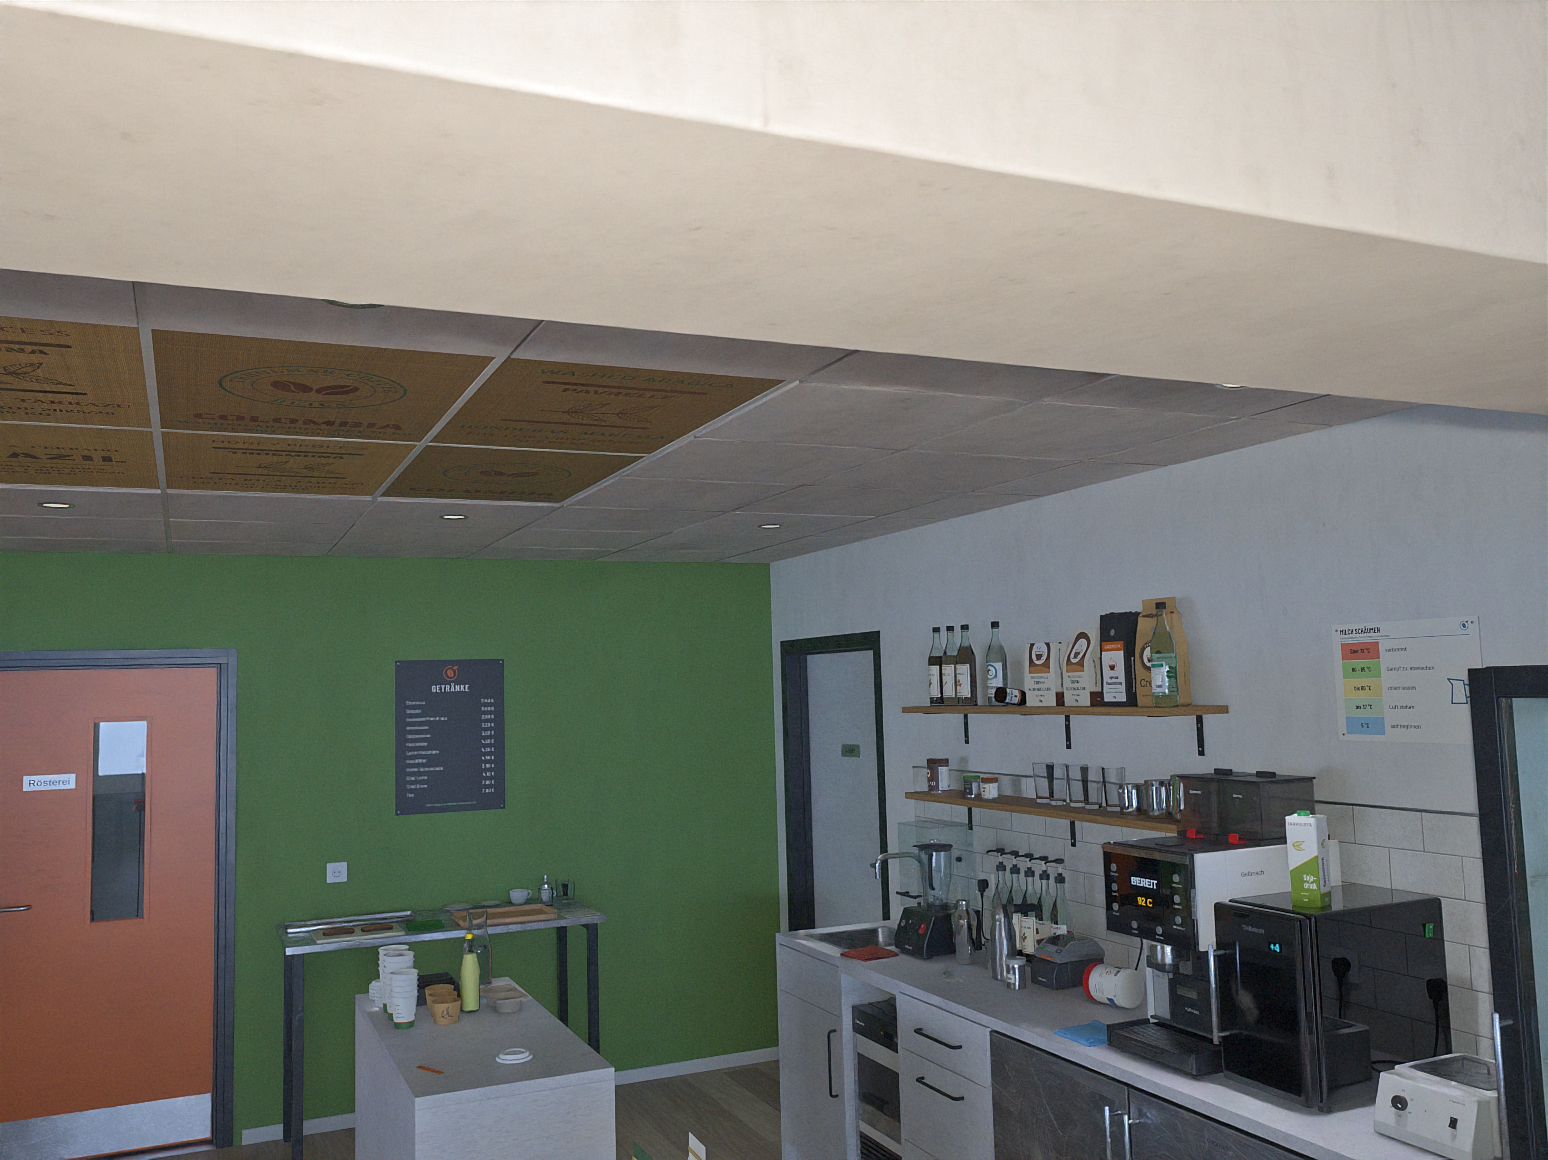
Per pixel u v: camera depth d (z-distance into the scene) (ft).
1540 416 9.376
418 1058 11.145
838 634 19.471
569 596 20.297
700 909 20.707
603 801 20.212
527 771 19.761
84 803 17.570
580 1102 10.578
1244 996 9.546
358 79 1.603
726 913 20.884
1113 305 2.665
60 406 9.148
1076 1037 11.115
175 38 1.492
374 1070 12.190
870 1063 14.272
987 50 1.950
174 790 18.042
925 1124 13.015
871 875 19.183
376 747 18.874
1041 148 1.975
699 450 11.330
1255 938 9.459
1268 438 11.523
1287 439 11.538
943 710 15.404
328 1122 18.093
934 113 1.899
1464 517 9.926
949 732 16.602
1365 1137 8.621
